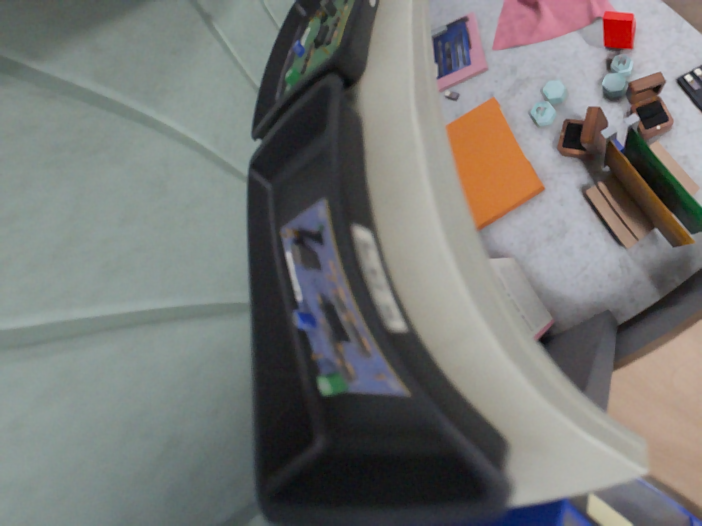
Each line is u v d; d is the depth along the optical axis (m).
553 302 0.264
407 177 0.081
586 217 0.348
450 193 0.094
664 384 0.124
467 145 0.393
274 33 0.112
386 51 0.125
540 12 0.605
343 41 0.091
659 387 0.121
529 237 0.324
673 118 0.454
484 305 0.060
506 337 0.053
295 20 0.134
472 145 0.394
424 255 0.062
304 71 0.102
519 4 0.657
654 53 0.549
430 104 0.122
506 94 0.485
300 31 0.139
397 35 0.134
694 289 0.276
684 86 0.484
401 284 0.052
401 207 0.072
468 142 0.397
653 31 0.590
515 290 0.232
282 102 0.063
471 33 0.581
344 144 0.067
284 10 0.136
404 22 0.141
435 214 0.074
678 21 0.611
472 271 0.070
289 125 0.060
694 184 0.358
